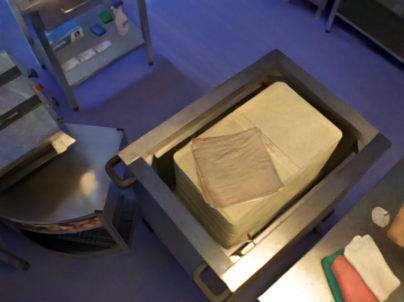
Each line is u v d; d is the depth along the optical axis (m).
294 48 2.705
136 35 2.431
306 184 1.483
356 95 2.491
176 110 2.433
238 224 1.110
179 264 1.949
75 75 2.266
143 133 2.348
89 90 2.522
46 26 1.789
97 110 2.439
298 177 1.222
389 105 2.451
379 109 2.434
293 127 1.295
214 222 1.261
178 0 2.977
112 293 1.875
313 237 2.013
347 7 2.612
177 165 1.209
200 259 1.165
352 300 0.975
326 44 2.728
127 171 1.332
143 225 2.054
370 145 1.260
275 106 1.340
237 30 2.798
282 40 2.745
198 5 2.944
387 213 1.062
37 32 1.797
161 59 2.654
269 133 1.284
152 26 2.826
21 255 1.967
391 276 1.026
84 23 2.499
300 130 1.289
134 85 2.539
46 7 1.711
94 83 2.552
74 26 2.373
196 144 1.253
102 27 2.429
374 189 1.179
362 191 2.144
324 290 1.027
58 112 2.435
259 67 1.433
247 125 1.295
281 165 1.223
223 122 1.296
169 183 1.684
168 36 2.770
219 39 2.750
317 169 1.396
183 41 2.742
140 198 1.496
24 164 1.266
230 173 1.207
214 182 1.191
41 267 1.937
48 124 1.310
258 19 2.859
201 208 1.295
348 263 1.034
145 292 1.878
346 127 1.336
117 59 2.343
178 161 1.229
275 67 1.468
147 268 1.939
